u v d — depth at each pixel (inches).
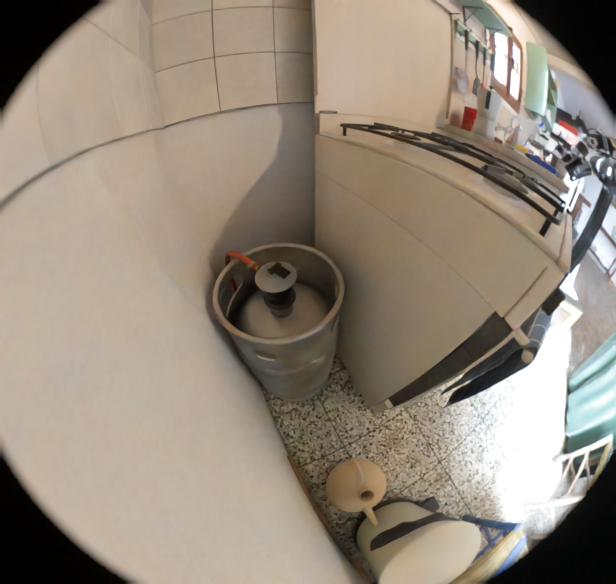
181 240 14.92
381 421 27.38
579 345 25.76
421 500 16.76
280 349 14.48
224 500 4.58
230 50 9.99
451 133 21.37
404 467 21.51
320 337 15.62
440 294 11.10
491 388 27.60
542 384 24.03
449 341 11.18
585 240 13.68
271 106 16.28
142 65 5.67
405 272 13.62
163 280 9.18
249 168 20.43
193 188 19.11
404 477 20.32
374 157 12.10
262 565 2.45
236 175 20.37
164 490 2.63
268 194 23.70
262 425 18.76
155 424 4.13
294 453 24.59
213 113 14.56
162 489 2.60
